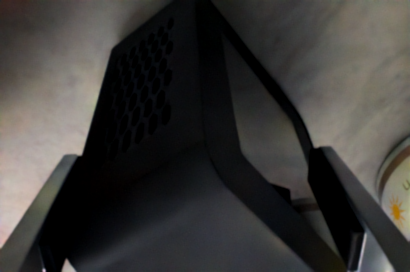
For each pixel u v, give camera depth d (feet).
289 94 0.543
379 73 0.530
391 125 0.579
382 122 0.575
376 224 0.256
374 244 0.246
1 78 0.515
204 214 0.237
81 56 0.502
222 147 0.257
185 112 0.269
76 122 0.557
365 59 0.518
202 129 0.243
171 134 0.262
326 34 0.496
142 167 0.258
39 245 0.255
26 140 0.571
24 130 0.561
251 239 0.251
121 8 0.469
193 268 0.266
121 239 0.251
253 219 0.241
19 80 0.517
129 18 0.476
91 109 0.546
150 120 0.298
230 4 0.471
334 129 0.579
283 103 0.512
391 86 0.542
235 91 0.356
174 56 0.341
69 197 0.298
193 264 0.264
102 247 0.255
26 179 0.612
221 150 0.252
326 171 0.318
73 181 0.313
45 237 0.259
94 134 0.341
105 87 0.399
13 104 0.537
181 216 0.238
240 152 0.280
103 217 0.255
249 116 0.351
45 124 0.557
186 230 0.245
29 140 0.571
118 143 0.308
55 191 0.296
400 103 0.558
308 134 0.534
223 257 0.260
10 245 0.245
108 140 0.320
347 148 0.600
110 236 0.252
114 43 0.493
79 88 0.527
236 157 0.268
